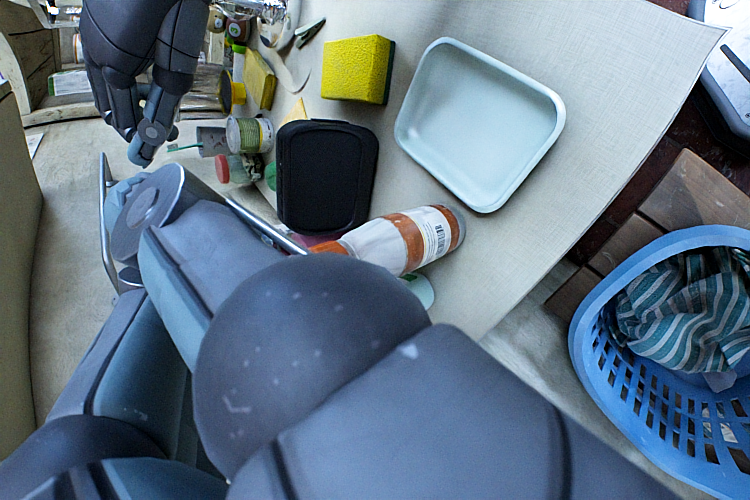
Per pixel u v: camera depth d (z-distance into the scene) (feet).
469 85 0.685
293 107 1.380
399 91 0.875
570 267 2.817
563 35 0.506
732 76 1.083
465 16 0.647
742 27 1.010
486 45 0.634
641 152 0.466
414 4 0.741
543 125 0.581
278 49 1.309
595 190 0.551
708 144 1.724
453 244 0.787
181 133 2.492
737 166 1.557
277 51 1.378
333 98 0.988
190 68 0.493
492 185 0.715
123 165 1.834
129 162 1.885
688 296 1.019
